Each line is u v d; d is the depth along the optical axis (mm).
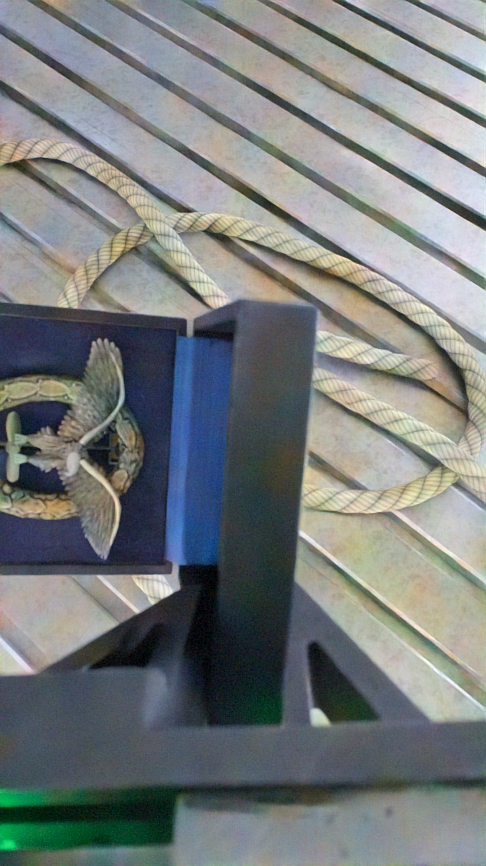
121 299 333
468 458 277
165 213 359
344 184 372
